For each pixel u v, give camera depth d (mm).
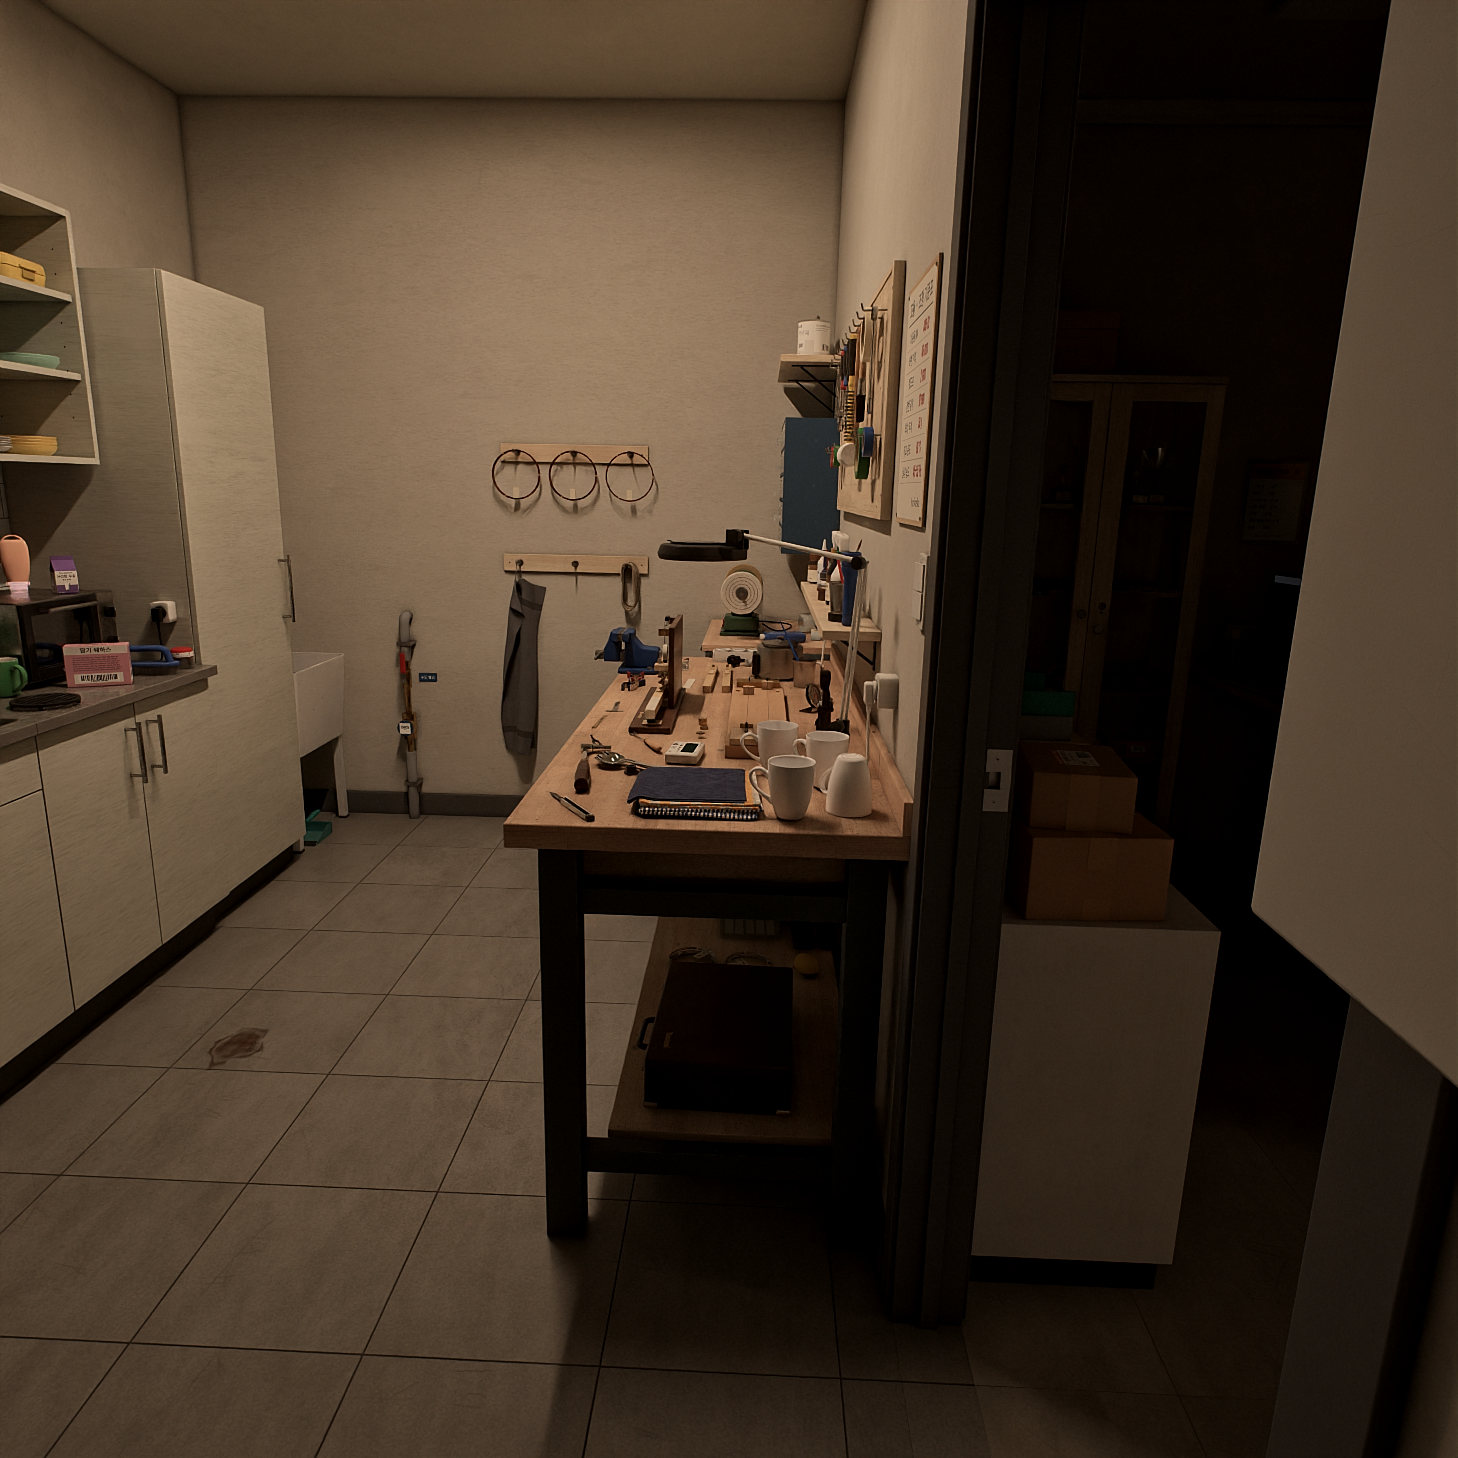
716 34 3187
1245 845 4232
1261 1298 1830
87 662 2694
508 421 4019
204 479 3060
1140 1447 1538
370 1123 2278
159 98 3677
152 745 2787
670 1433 1545
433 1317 1751
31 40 3034
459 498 4097
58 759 2411
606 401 3986
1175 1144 1769
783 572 4116
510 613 4129
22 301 2807
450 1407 1581
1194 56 3275
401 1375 1636
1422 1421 397
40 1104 2323
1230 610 4081
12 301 2808
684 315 3900
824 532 3416
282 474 4103
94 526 2986
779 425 3981
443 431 4038
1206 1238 1976
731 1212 2021
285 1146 2194
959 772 1524
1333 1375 437
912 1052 1637
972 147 1337
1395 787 277
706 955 2696
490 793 4389
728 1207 2035
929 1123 1666
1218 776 4167
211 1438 1522
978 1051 1632
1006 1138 1780
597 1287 1824
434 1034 2652
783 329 3898
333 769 4391
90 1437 1520
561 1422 1560
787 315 3885
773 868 1854
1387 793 281
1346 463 305
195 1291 1797
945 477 1438
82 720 2493
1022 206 1328
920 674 1654
